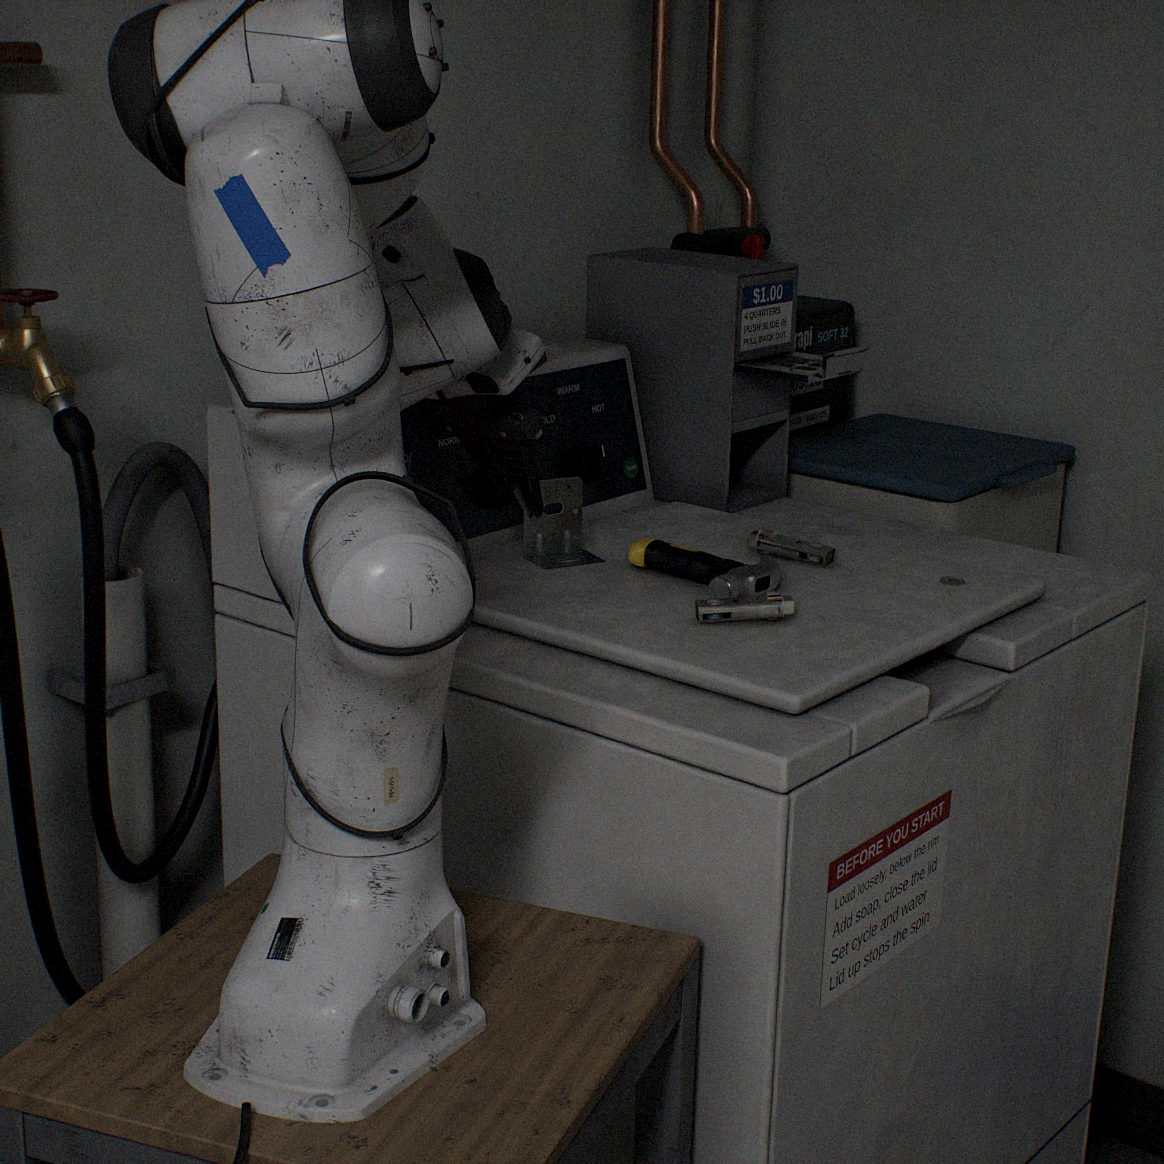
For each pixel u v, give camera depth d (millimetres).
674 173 2330
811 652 1560
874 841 1517
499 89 2140
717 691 1505
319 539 1159
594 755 1501
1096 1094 2522
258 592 1730
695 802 1443
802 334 2323
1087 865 1910
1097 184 2259
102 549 1611
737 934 1444
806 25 2467
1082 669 1794
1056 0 2243
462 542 1196
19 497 1740
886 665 1560
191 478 1847
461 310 1527
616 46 2288
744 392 2048
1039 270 2330
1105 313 2286
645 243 2412
